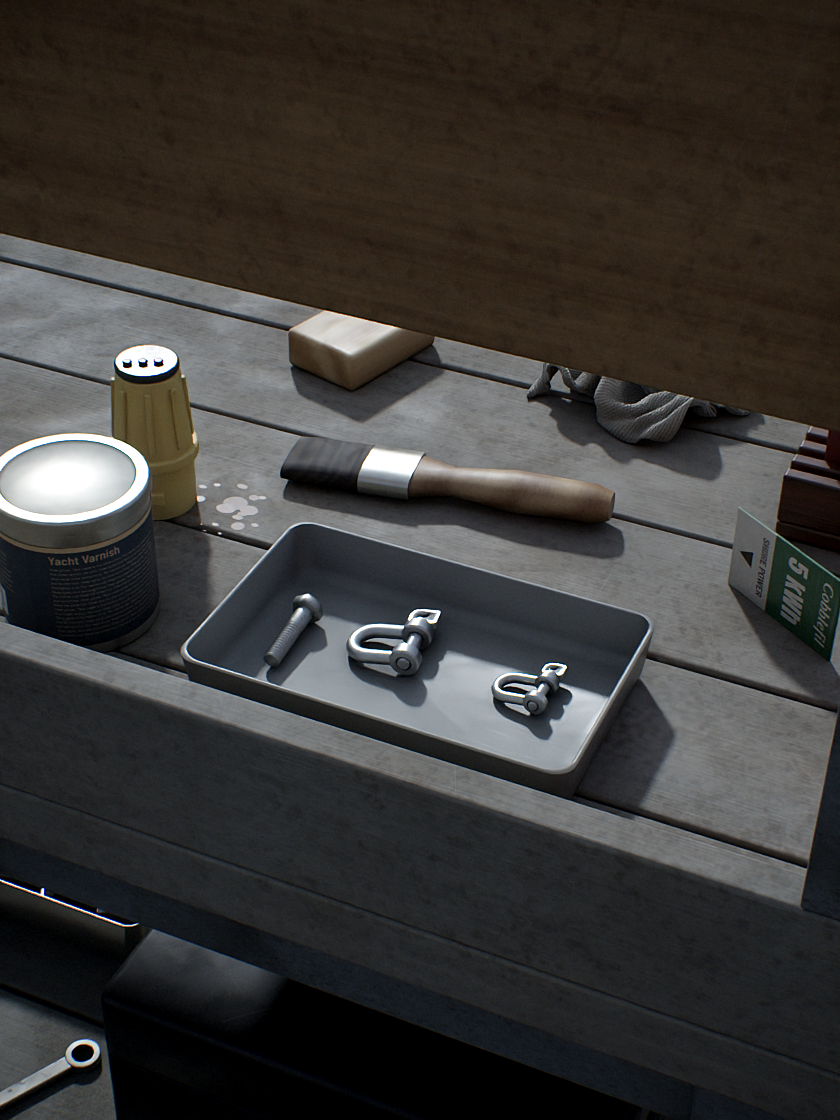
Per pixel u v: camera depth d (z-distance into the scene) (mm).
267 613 1032
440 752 912
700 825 912
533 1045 926
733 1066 813
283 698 937
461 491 1121
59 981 1579
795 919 749
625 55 598
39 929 1612
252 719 830
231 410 1216
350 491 1141
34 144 716
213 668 946
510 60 615
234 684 946
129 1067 1328
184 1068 1299
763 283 622
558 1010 840
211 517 1115
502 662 1005
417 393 1240
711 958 781
